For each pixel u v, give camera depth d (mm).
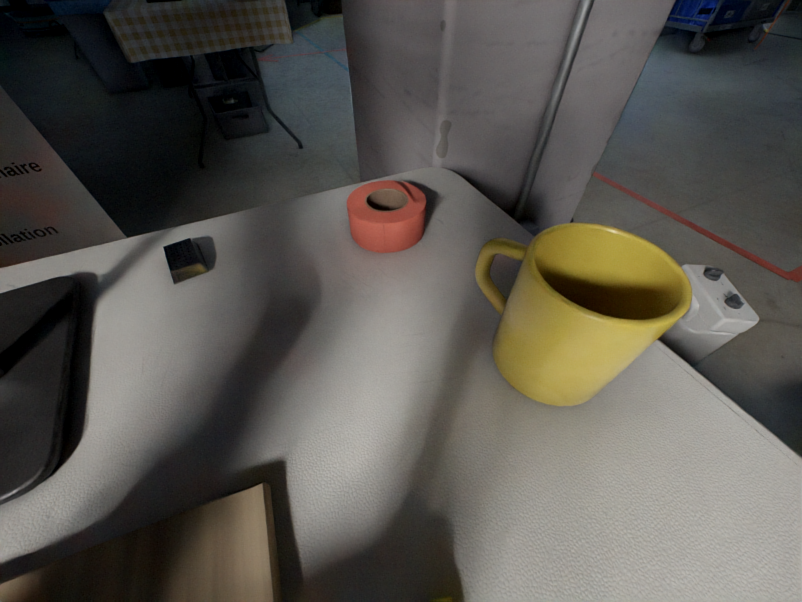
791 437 917
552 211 793
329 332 256
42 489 185
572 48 491
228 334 256
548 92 548
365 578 159
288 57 3740
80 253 323
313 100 2781
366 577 159
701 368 1062
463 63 454
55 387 216
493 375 230
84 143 2249
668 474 188
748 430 204
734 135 2241
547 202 760
